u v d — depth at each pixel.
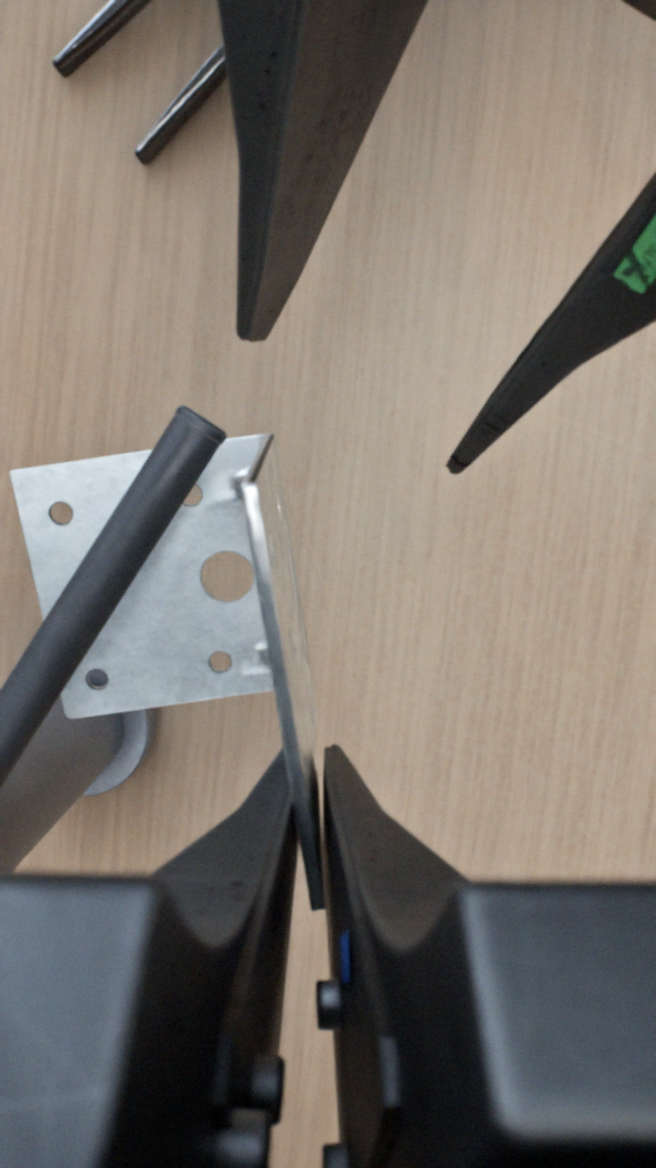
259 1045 0.083
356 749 0.313
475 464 0.305
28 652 0.174
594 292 0.109
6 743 0.174
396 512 0.307
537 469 0.306
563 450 0.305
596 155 0.297
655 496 0.306
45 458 0.305
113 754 0.285
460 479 0.306
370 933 0.074
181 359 0.303
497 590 0.309
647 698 0.312
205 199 0.298
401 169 0.297
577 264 0.300
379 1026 0.060
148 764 0.314
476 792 0.315
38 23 0.294
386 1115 0.058
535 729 0.313
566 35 0.294
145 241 0.299
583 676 0.311
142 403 0.304
